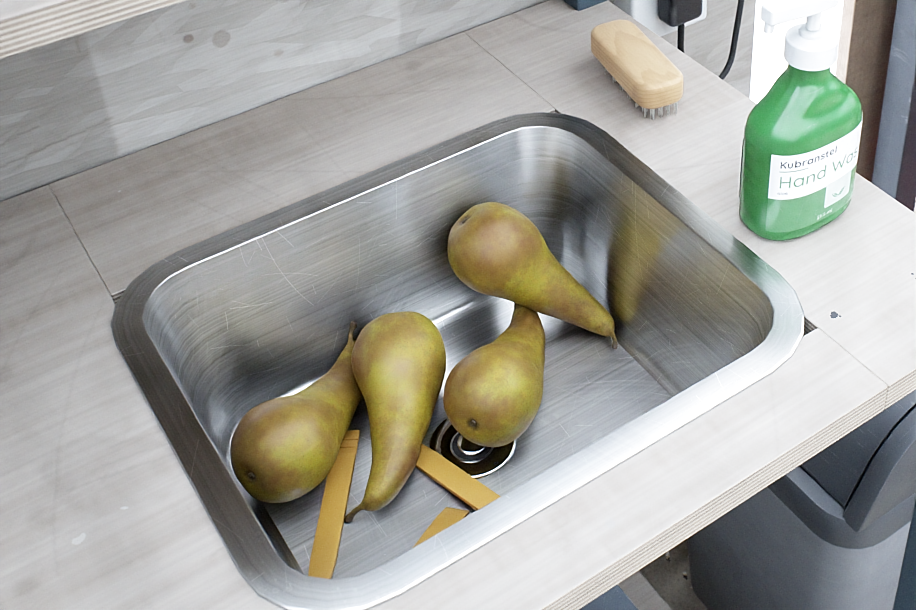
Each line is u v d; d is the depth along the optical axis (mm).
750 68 1225
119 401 673
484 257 821
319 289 818
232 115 895
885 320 715
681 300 804
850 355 693
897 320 715
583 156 862
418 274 861
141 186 825
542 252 845
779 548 1228
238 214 800
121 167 842
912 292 733
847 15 1362
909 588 898
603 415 813
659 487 623
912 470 1094
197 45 852
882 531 1110
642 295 840
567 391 830
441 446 792
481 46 961
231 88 884
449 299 885
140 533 605
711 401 664
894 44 1374
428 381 789
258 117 888
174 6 828
